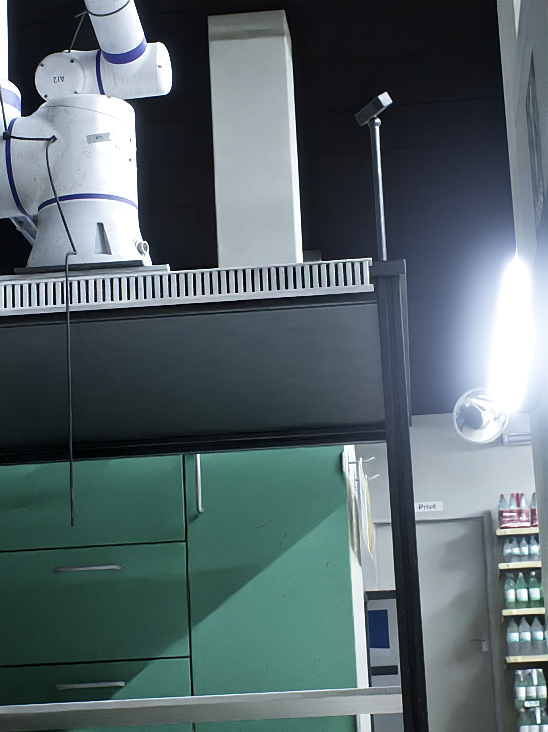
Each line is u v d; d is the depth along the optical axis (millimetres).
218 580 4028
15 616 4055
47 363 3171
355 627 4001
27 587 4067
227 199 6770
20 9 6803
